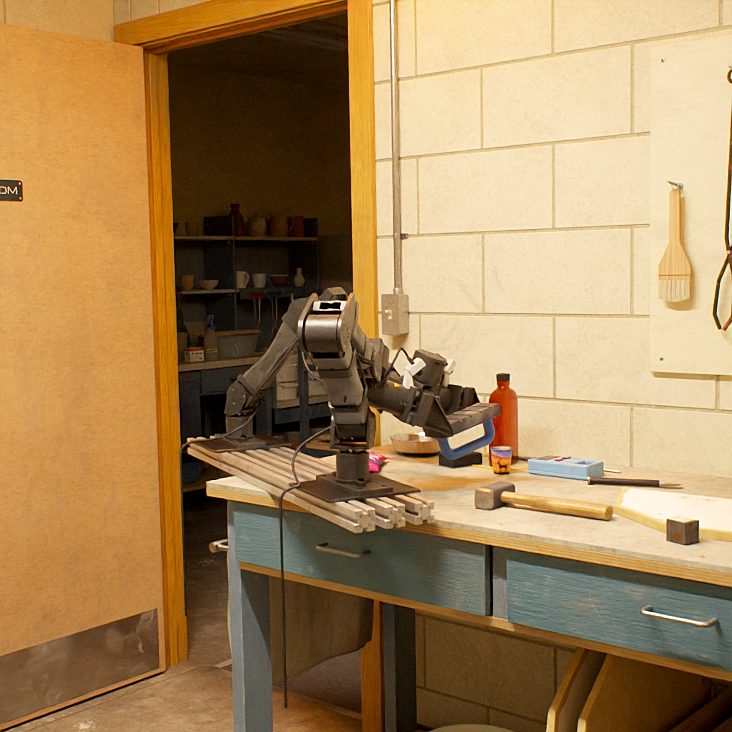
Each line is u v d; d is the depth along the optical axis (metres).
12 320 3.206
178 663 3.791
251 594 2.481
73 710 3.400
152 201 3.626
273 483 2.314
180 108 6.379
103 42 3.401
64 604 3.382
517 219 2.679
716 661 1.727
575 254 2.585
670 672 2.230
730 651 1.711
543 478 2.417
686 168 2.377
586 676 2.103
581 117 2.546
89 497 3.434
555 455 2.663
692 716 2.211
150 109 3.595
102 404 3.456
